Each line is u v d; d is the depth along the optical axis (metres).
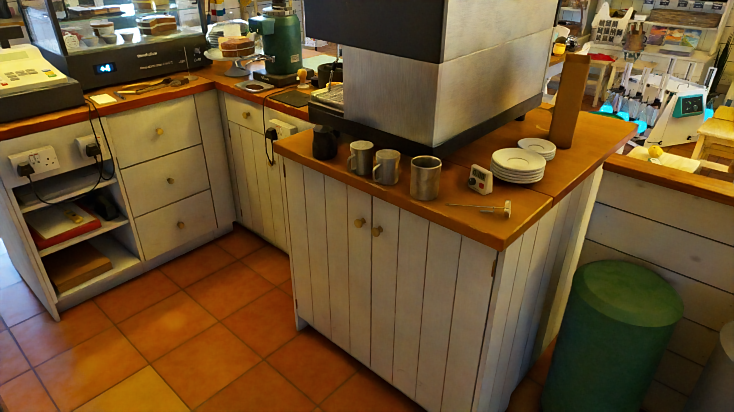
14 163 1.815
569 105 1.573
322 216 1.689
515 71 1.607
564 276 1.862
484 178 1.338
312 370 1.965
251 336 2.128
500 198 1.339
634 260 1.620
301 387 1.893
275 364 1.992
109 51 2.182
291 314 2.248
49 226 2.160
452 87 1.347
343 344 1.920
